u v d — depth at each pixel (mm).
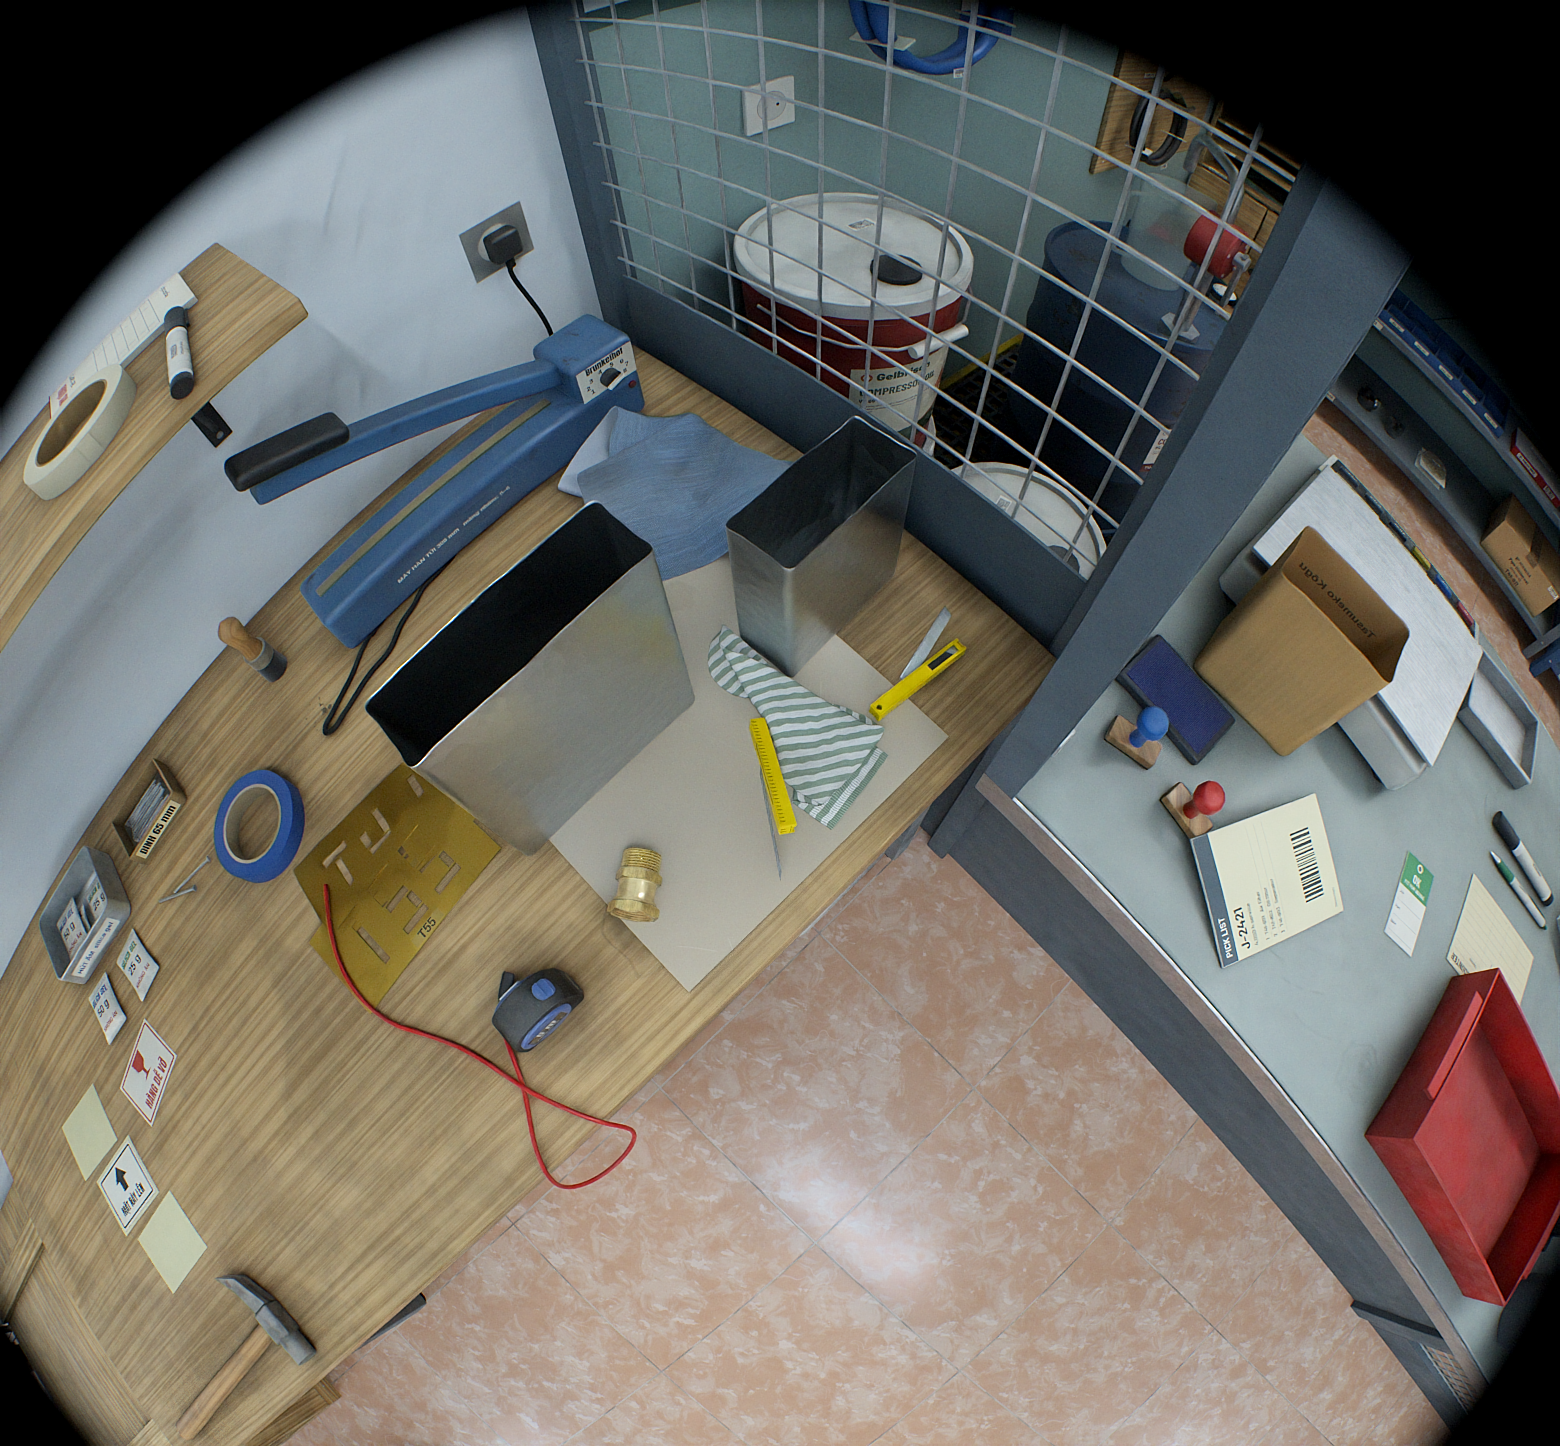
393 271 569
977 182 1019
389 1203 648
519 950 694
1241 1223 1332
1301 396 175
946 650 726
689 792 715
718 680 735
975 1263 1352
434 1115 665
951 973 1468
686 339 790
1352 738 587
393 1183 652
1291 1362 1243
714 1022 1464
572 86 460
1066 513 1097
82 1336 827
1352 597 479
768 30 523
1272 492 665
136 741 745
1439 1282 488
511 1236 1388
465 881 707
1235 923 570
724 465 782
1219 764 605
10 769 576
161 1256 630
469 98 430
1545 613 1475
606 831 711
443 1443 1284
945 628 744
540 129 519
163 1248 633
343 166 413
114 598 588
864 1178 1396
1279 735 586
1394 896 574
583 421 751
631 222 723
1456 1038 474
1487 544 1493
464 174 517
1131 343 966
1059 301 1006
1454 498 1558
